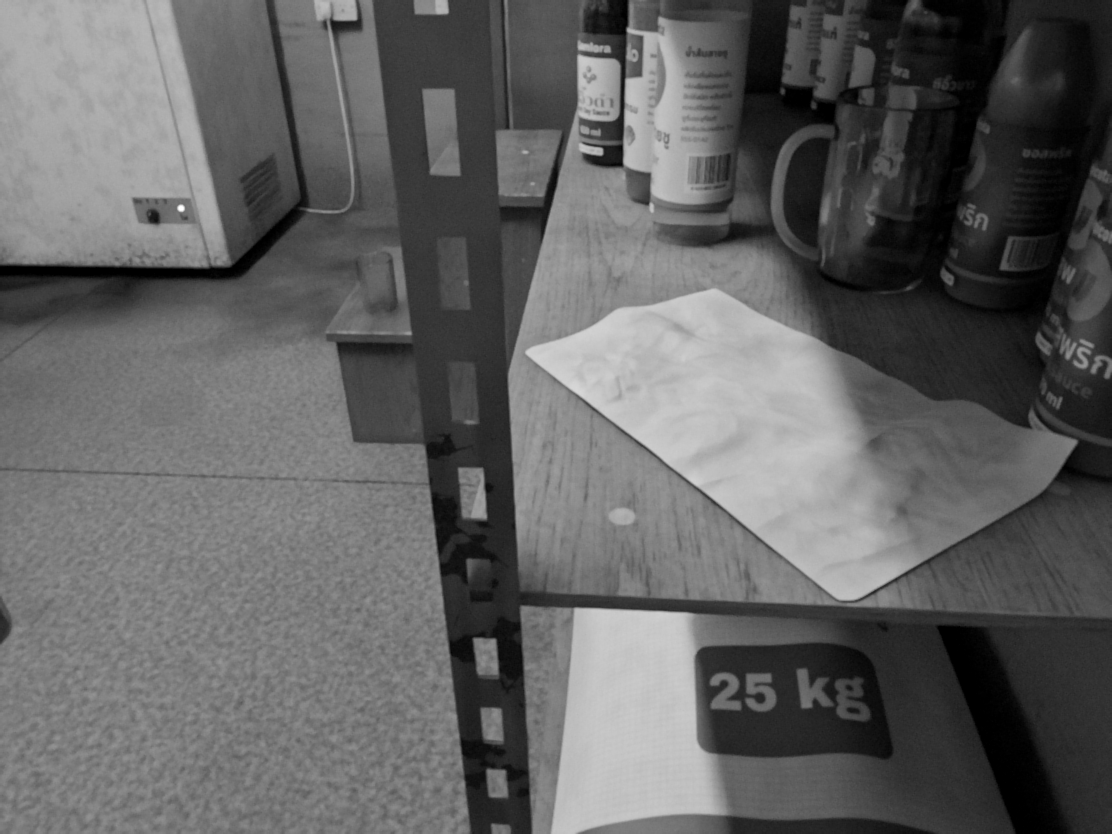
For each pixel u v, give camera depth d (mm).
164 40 2003
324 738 1086
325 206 2880
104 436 1697
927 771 746
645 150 833
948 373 561
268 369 1922
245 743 1081
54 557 1391
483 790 472
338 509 1485
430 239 303
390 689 1150
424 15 264
